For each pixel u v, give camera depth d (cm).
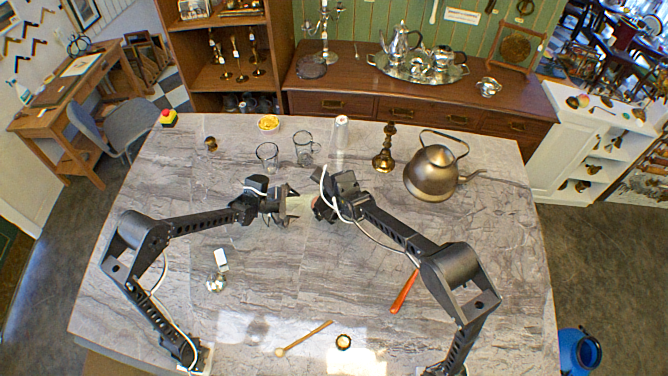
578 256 185.2
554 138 153.9
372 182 120.6
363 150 129.3
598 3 270.2
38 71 163.4
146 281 95.6
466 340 49.4
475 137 135.9
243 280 98.3
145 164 124.2
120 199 113.9
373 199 82.0
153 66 272.7
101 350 80.3
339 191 88.9
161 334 64.3
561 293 170.9
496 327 90.0
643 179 178.9
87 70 170.7
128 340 83.5
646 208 209.0
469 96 134.6
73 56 182.6
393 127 106.8
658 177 175.8
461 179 112.0
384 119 148.2
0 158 141.2
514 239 107.8
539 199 206.7
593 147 153.0
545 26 130.3
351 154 128.0
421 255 53.5
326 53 143.5
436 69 144.8
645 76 259.6
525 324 89.9
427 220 112.0
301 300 95.5
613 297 166.2
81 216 194.6
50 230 186.0
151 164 124.2
